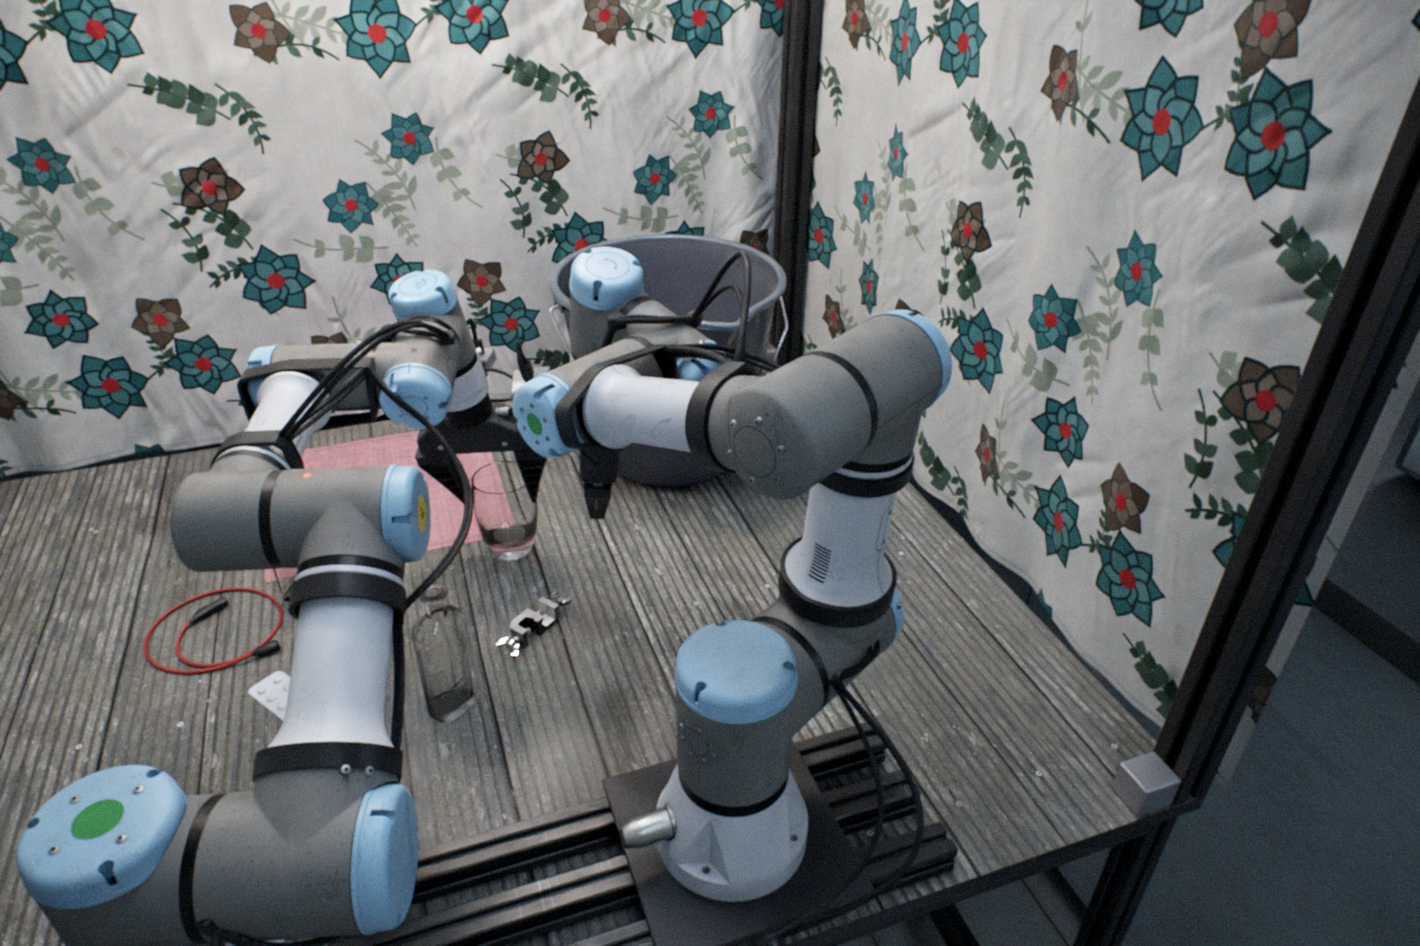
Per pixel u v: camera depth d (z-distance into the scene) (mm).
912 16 1123
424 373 848
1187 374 826
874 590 728
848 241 1402
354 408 877
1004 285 1070
